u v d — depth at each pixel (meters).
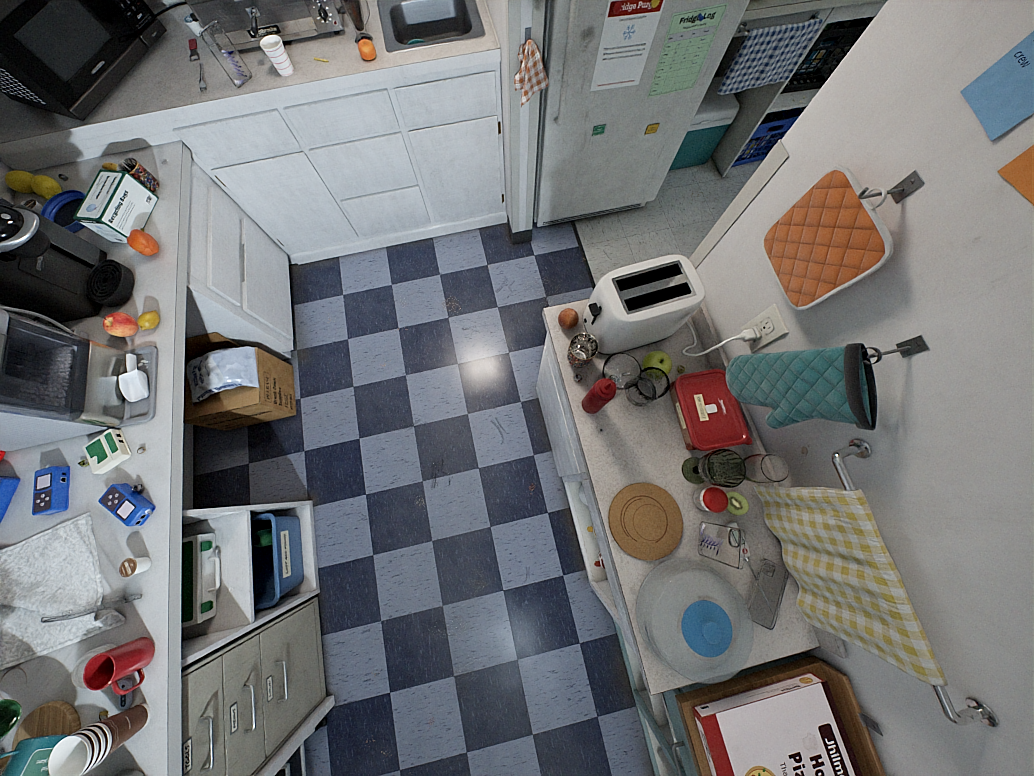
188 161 1.348
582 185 1.836
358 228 1.940
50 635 0.894
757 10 1.356
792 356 0.634
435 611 1.609
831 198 0.530
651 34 1.231
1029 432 0.405
